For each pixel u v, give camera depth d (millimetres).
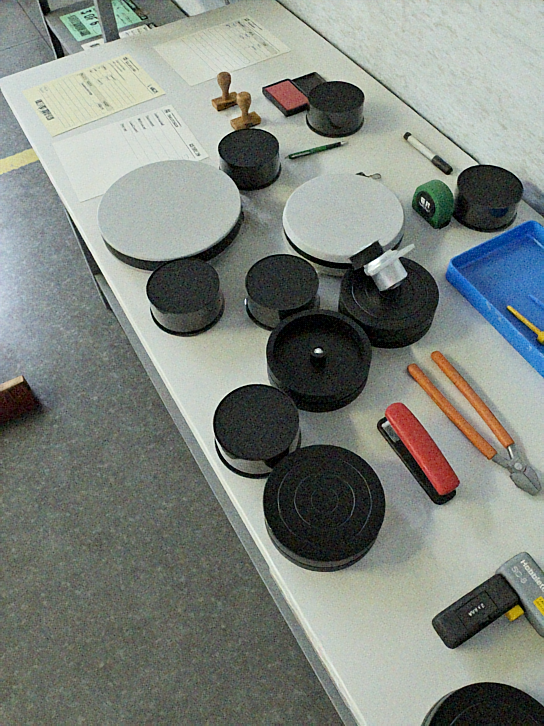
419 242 1085
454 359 944
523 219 1111
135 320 1007
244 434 821
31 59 3077
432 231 1100
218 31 1516
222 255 1082
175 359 960
